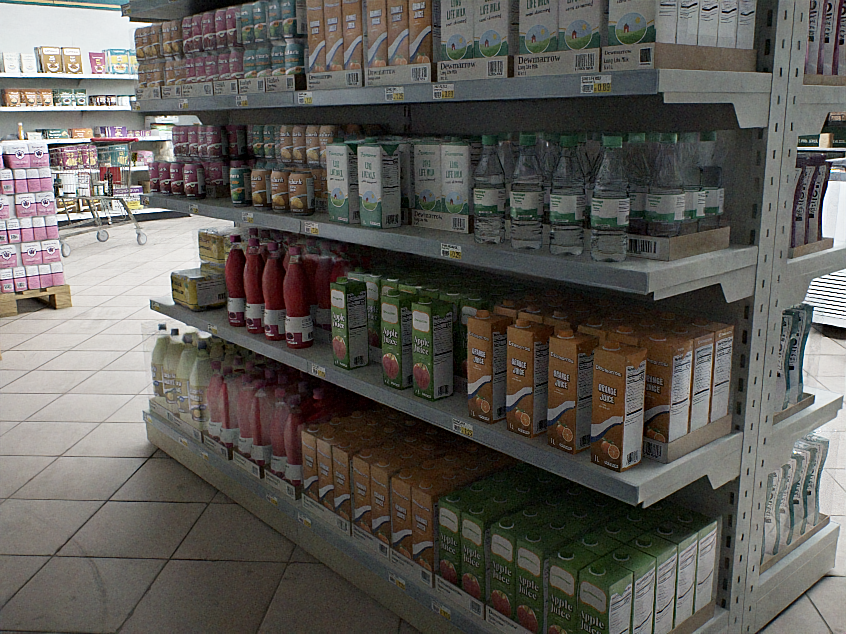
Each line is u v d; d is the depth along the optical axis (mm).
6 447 3017
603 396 1465
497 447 1674
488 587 1724
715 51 1381
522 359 1608
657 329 1570
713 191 1493
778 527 1940
